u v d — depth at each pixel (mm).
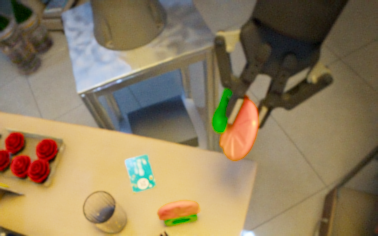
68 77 2093
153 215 648
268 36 266
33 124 832
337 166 1386
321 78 272
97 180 715
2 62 2386
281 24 234
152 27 831
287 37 260
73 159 754
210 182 636
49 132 805
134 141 721
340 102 1483
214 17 1920
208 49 807
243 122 342
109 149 734
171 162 677
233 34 283
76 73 897
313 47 256
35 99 2113
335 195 1201
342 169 1374
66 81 2085
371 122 1400
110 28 825
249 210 1452
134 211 664
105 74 862
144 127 1485
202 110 1707
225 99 397
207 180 640
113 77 850
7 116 875
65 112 1988
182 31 840
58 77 2122
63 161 760
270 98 310
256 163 621
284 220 1386
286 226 1374
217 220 606
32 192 756
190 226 618
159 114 1486
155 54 837
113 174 708
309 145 1463
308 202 1377
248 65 297
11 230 697
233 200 610
